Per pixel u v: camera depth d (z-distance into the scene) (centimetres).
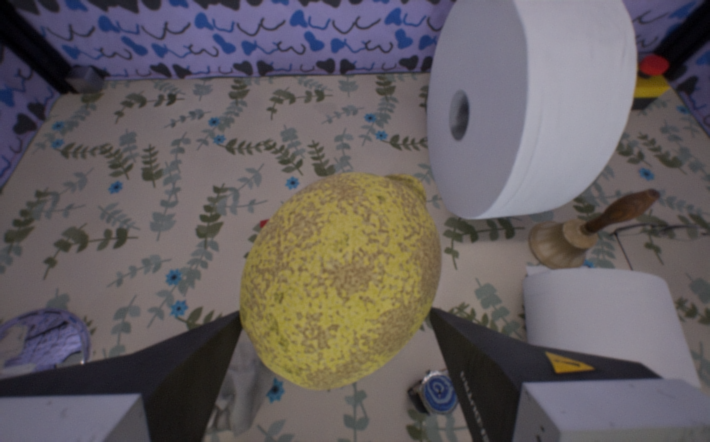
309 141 52.6
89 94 58.8
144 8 48.2
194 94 58.4
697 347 36.7
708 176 48.2
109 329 38.5
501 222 44.8
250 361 35.2
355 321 8.6
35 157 51.7
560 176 27.4
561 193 29.5
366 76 60.2
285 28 52.3
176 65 57.7
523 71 23.7
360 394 34.8
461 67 34.9
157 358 7.5
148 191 48.2
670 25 52.9
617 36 23.3
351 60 57.9
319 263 8.6
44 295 40.6
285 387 35.3
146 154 51.7
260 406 33.7
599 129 24.8
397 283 8.8
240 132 53.7
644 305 26.5
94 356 37.1
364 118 54.9
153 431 6.1
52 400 5.6
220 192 47.9
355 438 32.9
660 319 26.1
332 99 57.3
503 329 37.9
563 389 6.0
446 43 38.7
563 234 38.5
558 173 27.1
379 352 9.3
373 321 8.7
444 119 41.8
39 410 5.4
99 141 53.2
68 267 42.4
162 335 38.1
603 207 45.8
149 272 41.9
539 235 42.3
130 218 45.9
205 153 51.6
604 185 47.6
